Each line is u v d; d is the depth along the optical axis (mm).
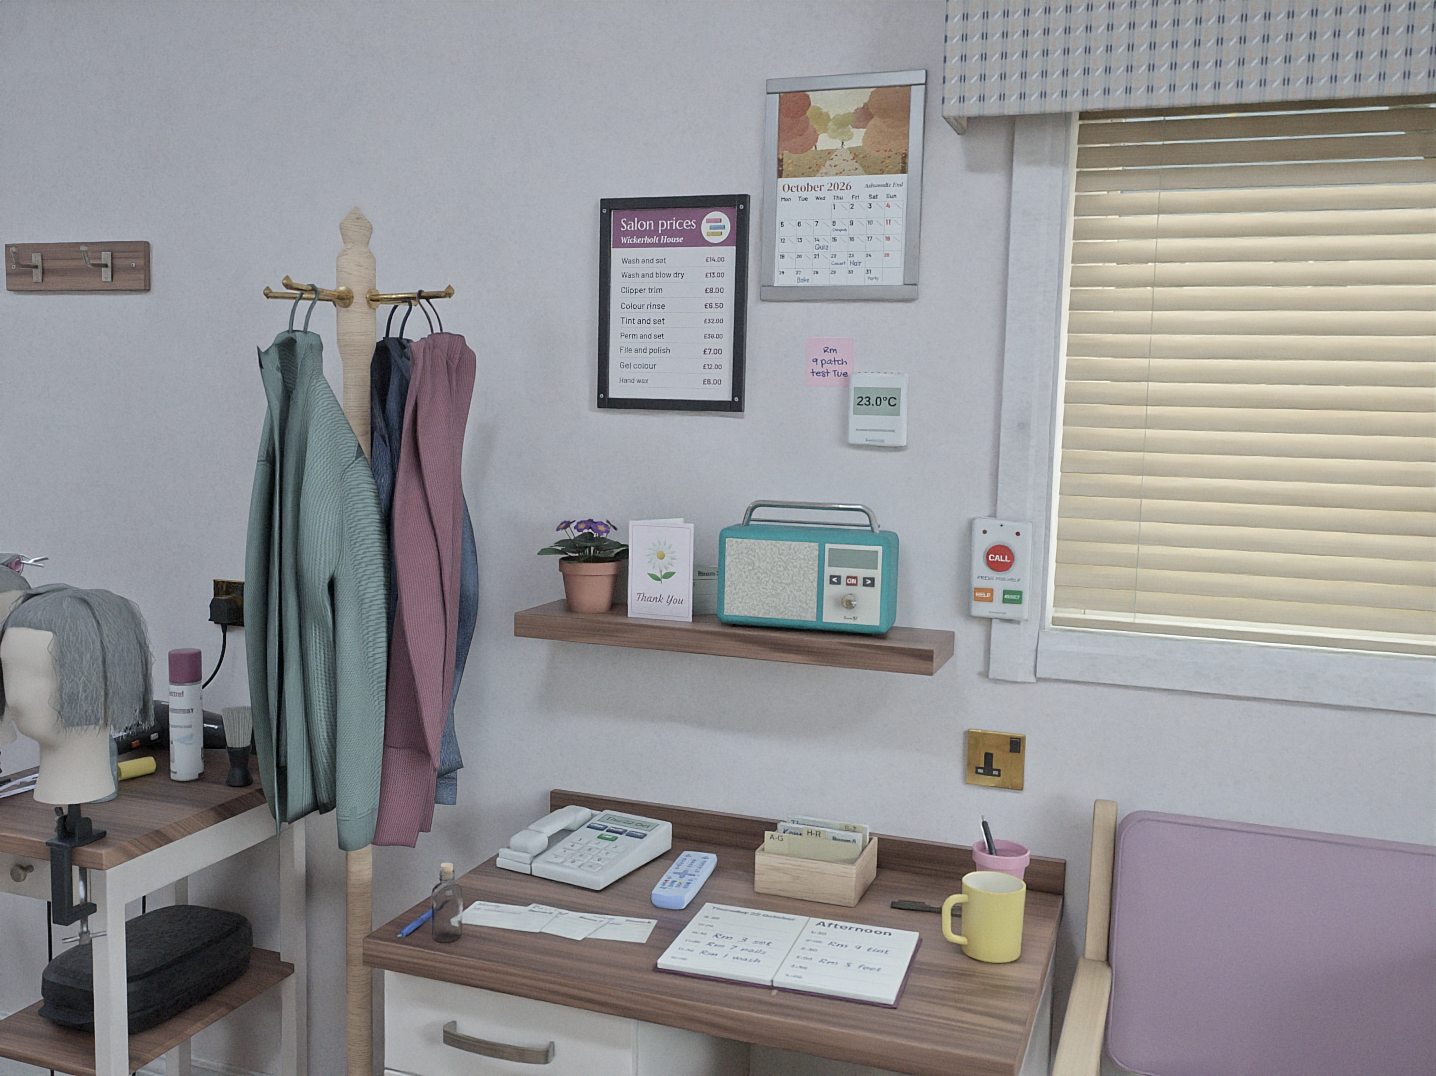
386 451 2128
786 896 1935
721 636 1958
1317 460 1836
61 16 2488
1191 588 1899
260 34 2340
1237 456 1872
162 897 2514
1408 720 1804
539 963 1691
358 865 2119
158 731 2383
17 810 2057
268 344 2395
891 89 1961
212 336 2436
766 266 2048
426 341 1926
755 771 2143
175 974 2184
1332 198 1794
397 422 2140
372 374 2137
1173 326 1876
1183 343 1878
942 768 2035
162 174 2441
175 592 2522
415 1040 1789
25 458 2621
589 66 2129
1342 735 1834
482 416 2256
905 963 1690
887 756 2064
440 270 2258
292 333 1920
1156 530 1914
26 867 2023
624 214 2122
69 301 2545
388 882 2413
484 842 2334
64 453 2585
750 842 2136
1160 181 1851
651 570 2045
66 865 1889
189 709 2215
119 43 2448
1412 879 1723
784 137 2024
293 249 2357
